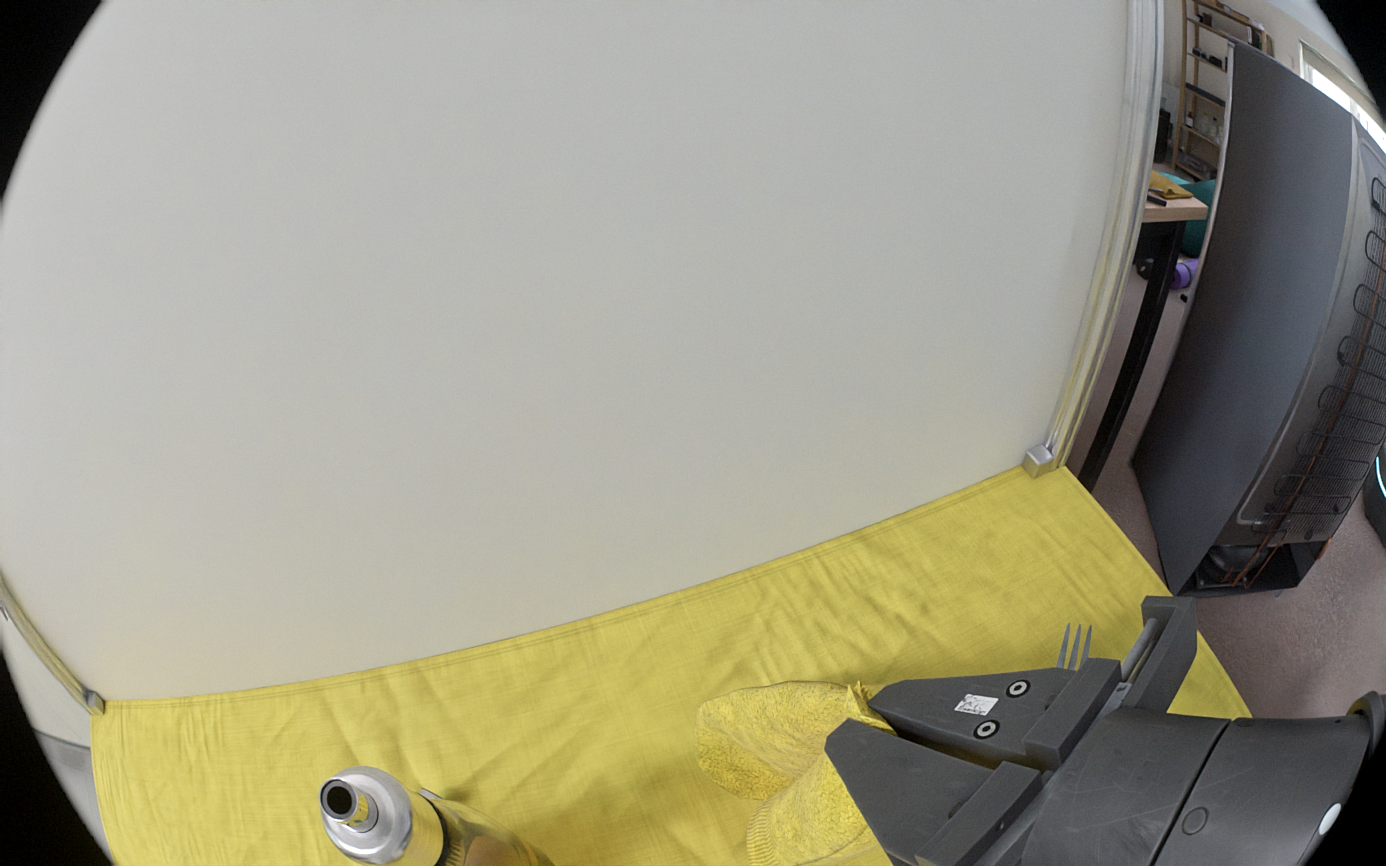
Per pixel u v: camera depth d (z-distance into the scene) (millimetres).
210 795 255
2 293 99
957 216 300
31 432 153
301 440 247
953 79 247
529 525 329
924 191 283
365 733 323
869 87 239
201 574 262
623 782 311
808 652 372
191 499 235
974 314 349
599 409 299
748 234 269
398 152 193
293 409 236
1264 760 62
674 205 248
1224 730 85
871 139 257
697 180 245
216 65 133
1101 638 350
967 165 281
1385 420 584
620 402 301
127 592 242
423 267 225
